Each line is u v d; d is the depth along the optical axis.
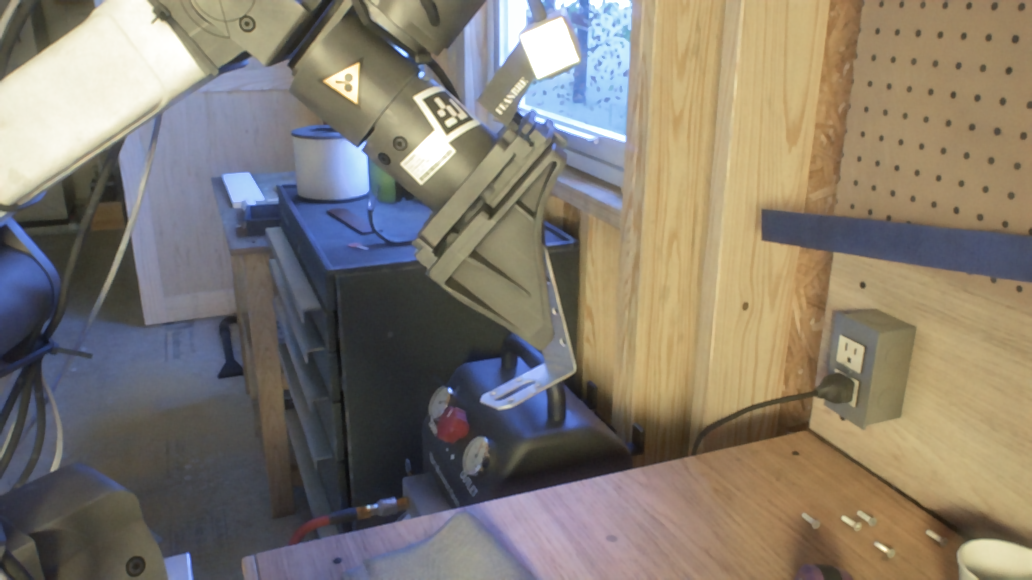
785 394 1.288
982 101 0.728
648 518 0.833
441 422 1.181
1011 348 0.737
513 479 1.082
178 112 3.451
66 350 0.542
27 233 4.975
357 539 0.799
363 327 1.406
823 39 1.114
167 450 2.685
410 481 1.252
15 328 0.486
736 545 0.793
